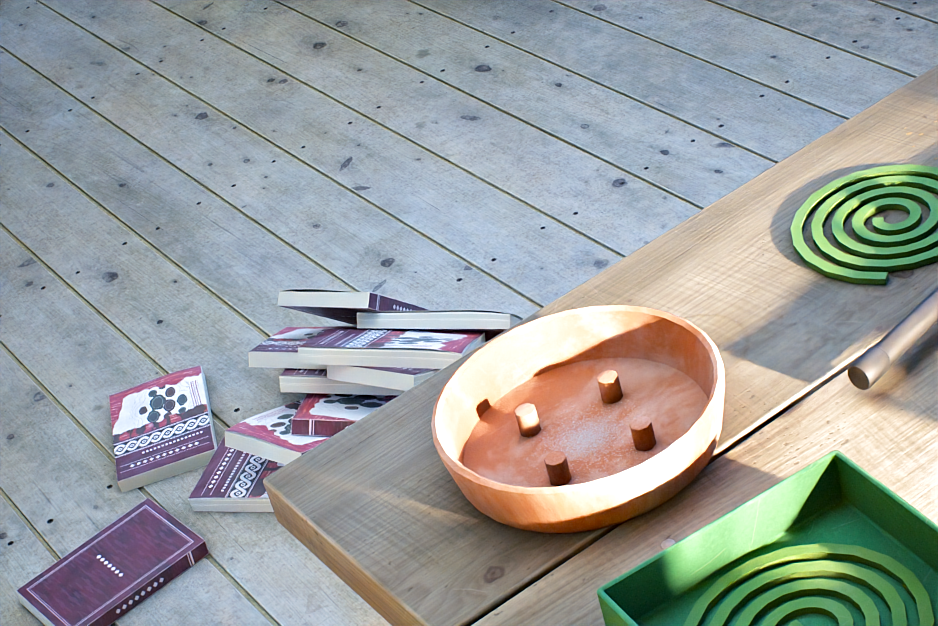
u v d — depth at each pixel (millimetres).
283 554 2258
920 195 1151
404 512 1031
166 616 2214
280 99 3245
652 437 1014
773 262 1139
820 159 1219
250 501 2328
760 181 1215
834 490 945
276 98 3252
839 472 940
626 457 1014
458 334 2382
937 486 945
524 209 2763
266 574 2235
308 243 2831
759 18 3077
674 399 1045
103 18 3733
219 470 2388
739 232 1174
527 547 984
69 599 2247
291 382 2358
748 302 1112
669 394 1049
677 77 2975
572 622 931
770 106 2835
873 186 1174
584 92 3006
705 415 979
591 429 1040
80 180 3180
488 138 2960
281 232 2877
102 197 3111
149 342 2713
